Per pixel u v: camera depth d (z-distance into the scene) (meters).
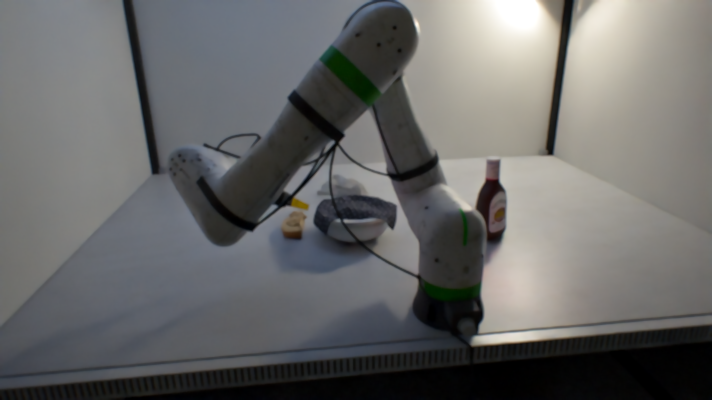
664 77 1.523
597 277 1.147
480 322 0.974
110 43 1.653
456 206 0.919
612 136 1.793
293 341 0.929
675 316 0.991
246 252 1.305
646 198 1.632
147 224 1.506
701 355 2.060
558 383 1.912
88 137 1.443
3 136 1.031
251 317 1.009
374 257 1.265
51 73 1.247
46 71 1.222
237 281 1.155
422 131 1.042
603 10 1.806
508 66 2.082
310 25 1.926
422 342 0.925
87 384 0.844
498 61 2.069
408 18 0.760
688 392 1.855
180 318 1.009
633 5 1.644
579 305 1.033
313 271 1.197
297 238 1.388
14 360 0.888
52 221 1.212
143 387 0.856
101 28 1.583
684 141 1.457
